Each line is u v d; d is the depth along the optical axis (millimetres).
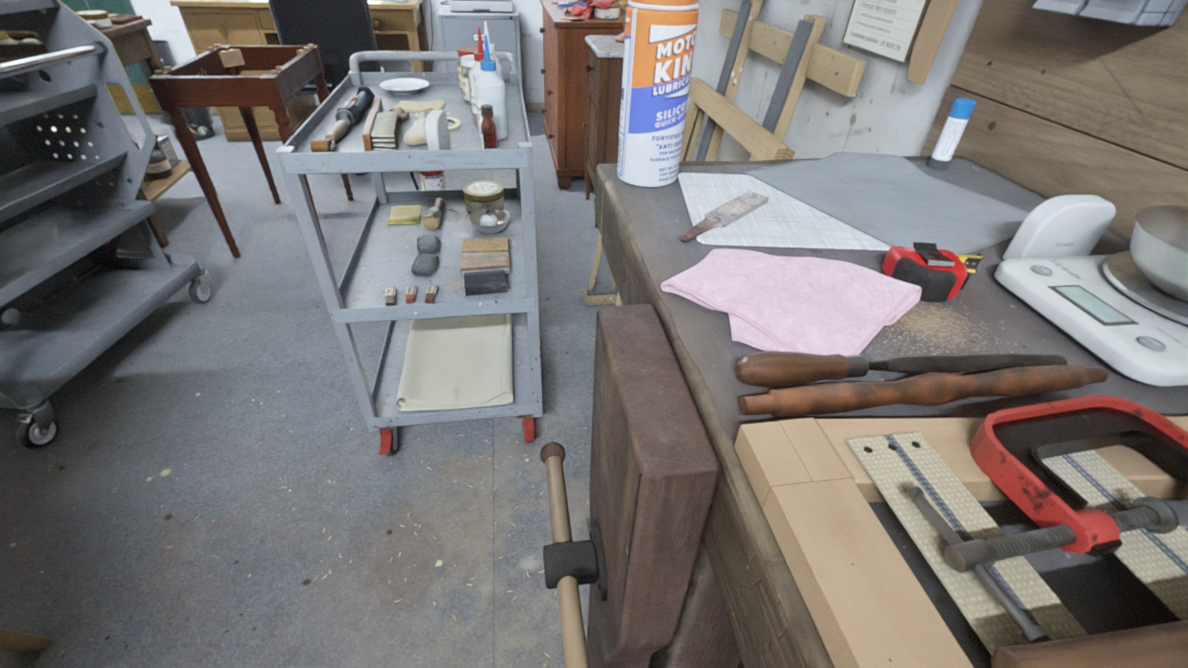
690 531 383
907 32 958
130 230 2385
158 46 3305
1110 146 644
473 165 992
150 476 1358
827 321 440
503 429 1516
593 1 2497
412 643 1063
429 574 1176
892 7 990
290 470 1384
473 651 1055
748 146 1340
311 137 1085
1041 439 316
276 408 1556
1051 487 288
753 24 1491
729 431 364
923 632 240
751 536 314
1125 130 628
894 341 447
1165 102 588
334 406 1569
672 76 614
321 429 1497
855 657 231
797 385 401
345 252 2284
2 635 952
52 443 1432
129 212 1743
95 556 1187
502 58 1497
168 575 1158
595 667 710
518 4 3613
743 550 326
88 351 1504
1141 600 277
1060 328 469
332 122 1169
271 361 1718
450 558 1207
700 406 392
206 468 1382
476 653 1052
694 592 514
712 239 578
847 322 448
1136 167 619
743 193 681
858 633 239
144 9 3337
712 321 463
